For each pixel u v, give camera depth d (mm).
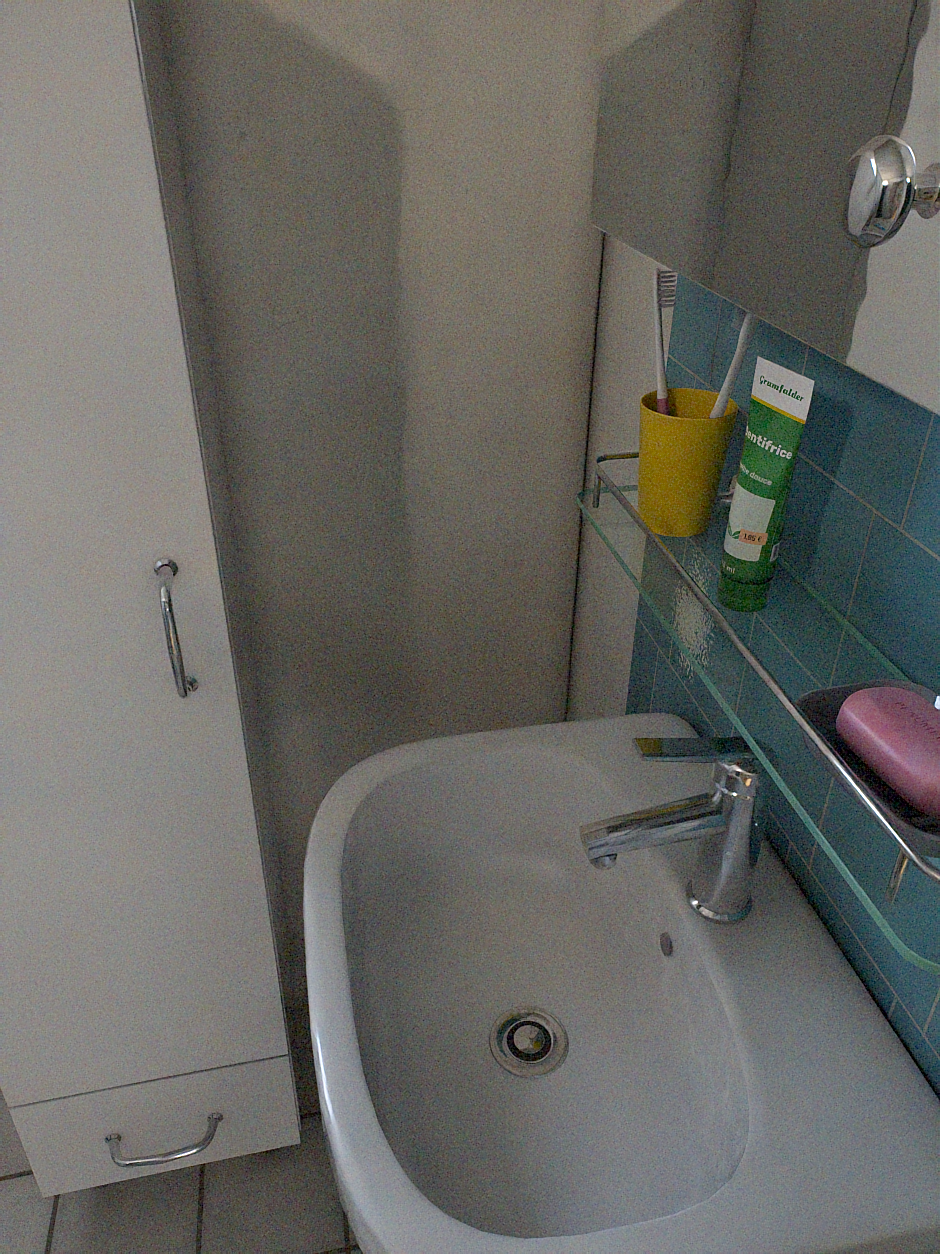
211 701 946
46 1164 1263
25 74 658
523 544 1275
